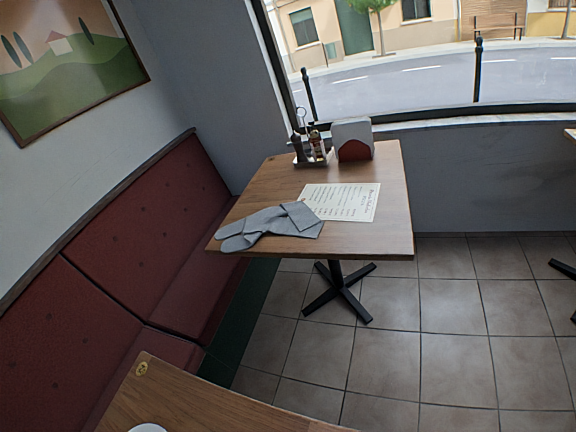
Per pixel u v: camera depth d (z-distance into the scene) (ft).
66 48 2.515
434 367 3.101
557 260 3.311
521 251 3.834
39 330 2.203
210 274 3.934
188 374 1.705
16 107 2.091
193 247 4.590
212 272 3.956
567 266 3.129
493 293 3.528
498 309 3.309
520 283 3.438
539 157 3.115
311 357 3.856
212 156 5.395
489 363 2.825
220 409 1.445
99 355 2.801
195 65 3.958
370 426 2.822
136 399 1.628
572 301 2.828
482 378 2.728
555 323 2.753
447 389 2.818
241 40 3.463
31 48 2.111
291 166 3.770
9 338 1.902
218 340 3.629
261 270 4.922
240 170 5.446
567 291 2.969
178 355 2.931
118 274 3.227
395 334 3.687
